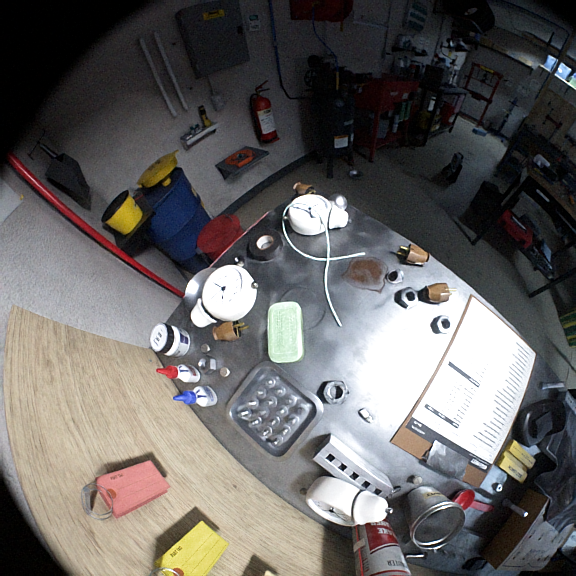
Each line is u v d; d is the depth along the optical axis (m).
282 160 1.525
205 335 0.316
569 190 0.692
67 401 0.066
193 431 0.233
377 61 1.039
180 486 0.131
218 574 0.063
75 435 0.057
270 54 0.551
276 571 0.100
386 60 1.065
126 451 0.104
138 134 0.437
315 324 0.327
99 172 0.377
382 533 0.172
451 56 1.298
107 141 0.301
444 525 0.184
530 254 1.152
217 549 0.080
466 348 0.317
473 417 0.282
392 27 0.615
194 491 0.140
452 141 2.179
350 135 1.305
